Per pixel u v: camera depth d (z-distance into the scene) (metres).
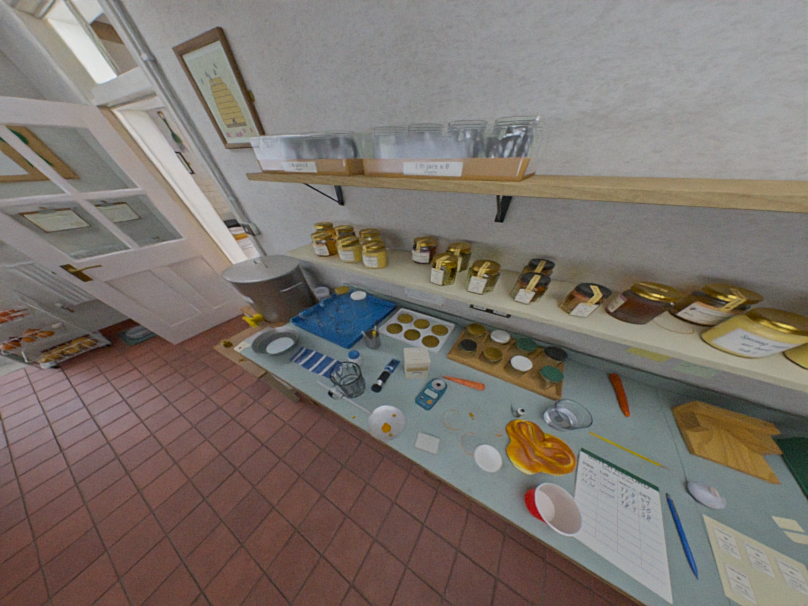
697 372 0.618
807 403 0.545
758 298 0.388
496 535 0.937
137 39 0.716
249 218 1.210
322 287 1.300
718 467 0.520
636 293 0.425
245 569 0.866
